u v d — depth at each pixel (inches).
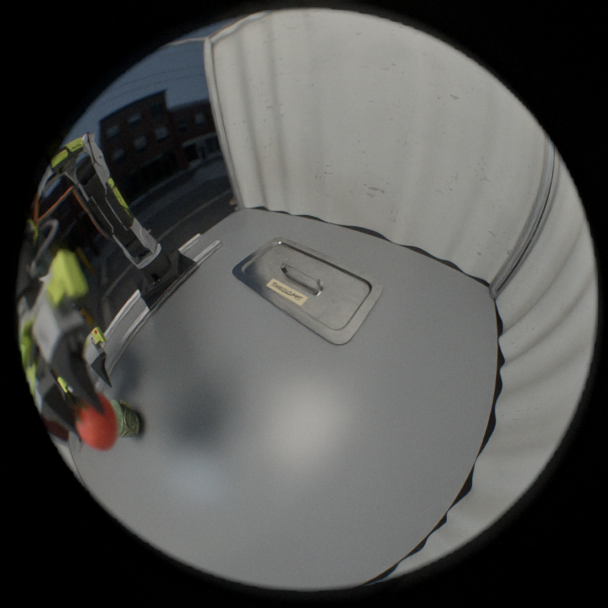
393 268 15.53
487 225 9.88
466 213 10.99
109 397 8.61
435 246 15.51
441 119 6.22
